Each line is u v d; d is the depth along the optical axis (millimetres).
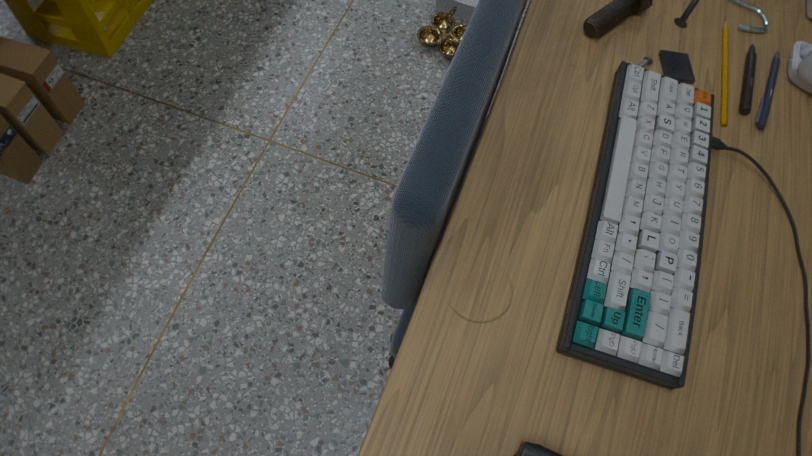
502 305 467
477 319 461
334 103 1429
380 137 1397
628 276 451
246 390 1125
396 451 413
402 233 428
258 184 1319
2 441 1035
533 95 560
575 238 498
